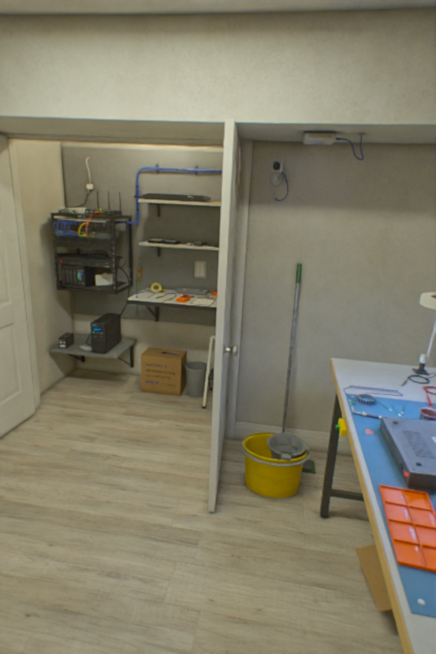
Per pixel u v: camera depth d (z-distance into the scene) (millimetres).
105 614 1660
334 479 2529
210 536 2056
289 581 1837
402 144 2230
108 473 2485
